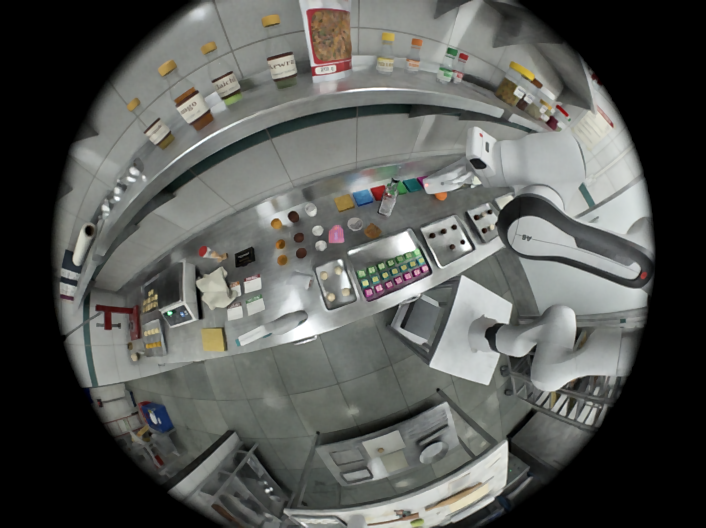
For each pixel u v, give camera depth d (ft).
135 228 0.911
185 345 1.474
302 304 1.755
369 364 3.834
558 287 2.401
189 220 1.477
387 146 1.767
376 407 3.364
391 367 3.787
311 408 3.342
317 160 1.652
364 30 0.474
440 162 2.281
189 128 0.523
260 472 1.764
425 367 3.737
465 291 1.814
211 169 1.115
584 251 0.213
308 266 1.906
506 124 1.553
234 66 0.462
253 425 2.944
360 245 1.901
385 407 3.355
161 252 1.577
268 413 3.182
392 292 1.705
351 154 1.737
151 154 0.520
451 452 2.434
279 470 2.233
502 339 1.099
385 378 3.680
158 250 1.501
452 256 1.922
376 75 0.618
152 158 0.479
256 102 0.502
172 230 1.415
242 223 2.014
